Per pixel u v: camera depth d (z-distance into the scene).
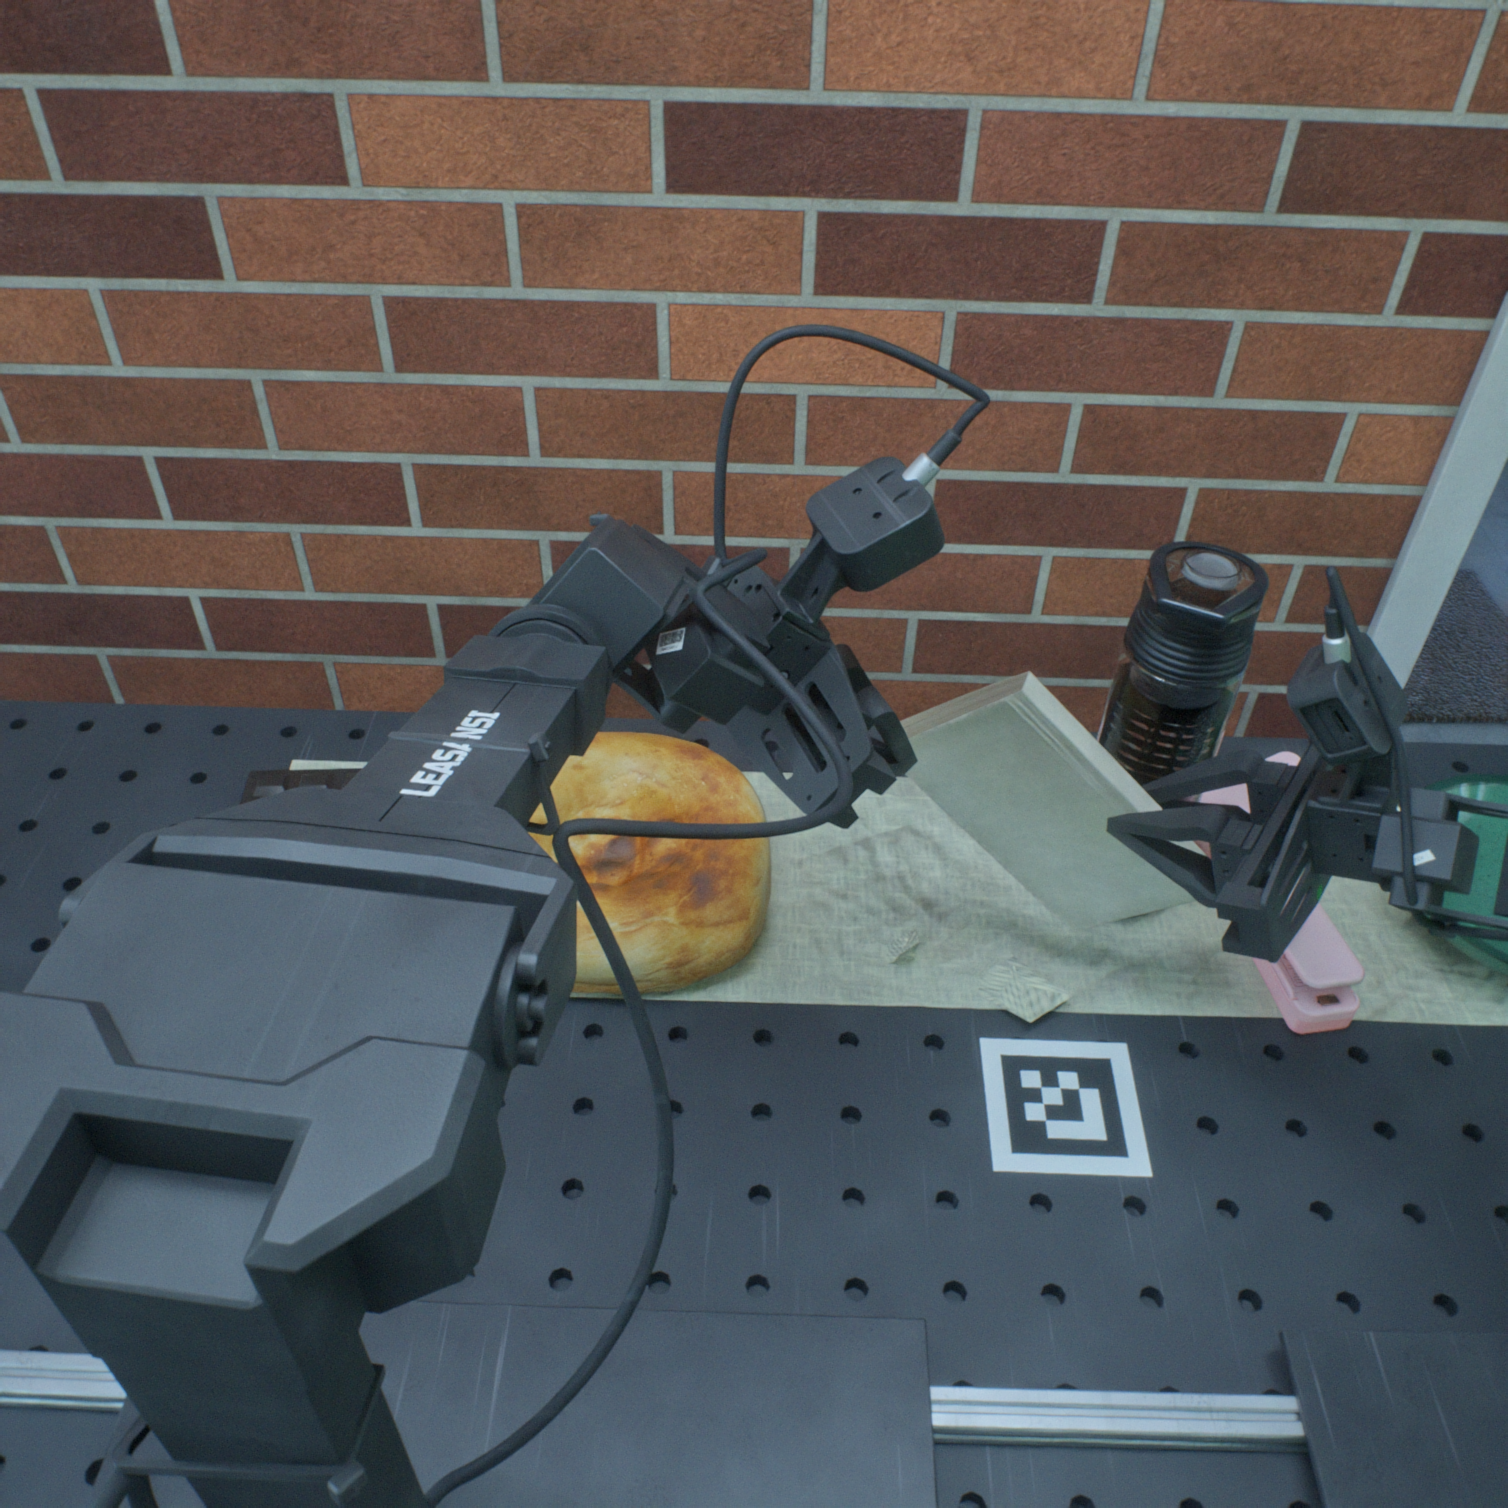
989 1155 0.756
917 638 1.143
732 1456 0.612
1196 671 0.731
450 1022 0.252
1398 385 0.969
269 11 0.822
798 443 1.018
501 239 0.917
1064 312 0.940
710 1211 0.728
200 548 1.102
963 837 0.933
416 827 0.313
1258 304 0.931
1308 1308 0.693
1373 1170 0.752
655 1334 0.653
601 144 0.872
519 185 0.891
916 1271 0.706
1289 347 0.952
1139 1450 0.642
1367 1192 0.742
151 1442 0.612
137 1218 0.237
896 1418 0.626
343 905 0.273
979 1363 0.671
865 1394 0.633
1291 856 0.637
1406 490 1.028
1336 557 1.073
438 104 0.857
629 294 0.941
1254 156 0.863
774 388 0.988
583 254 0.922
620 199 0.896
